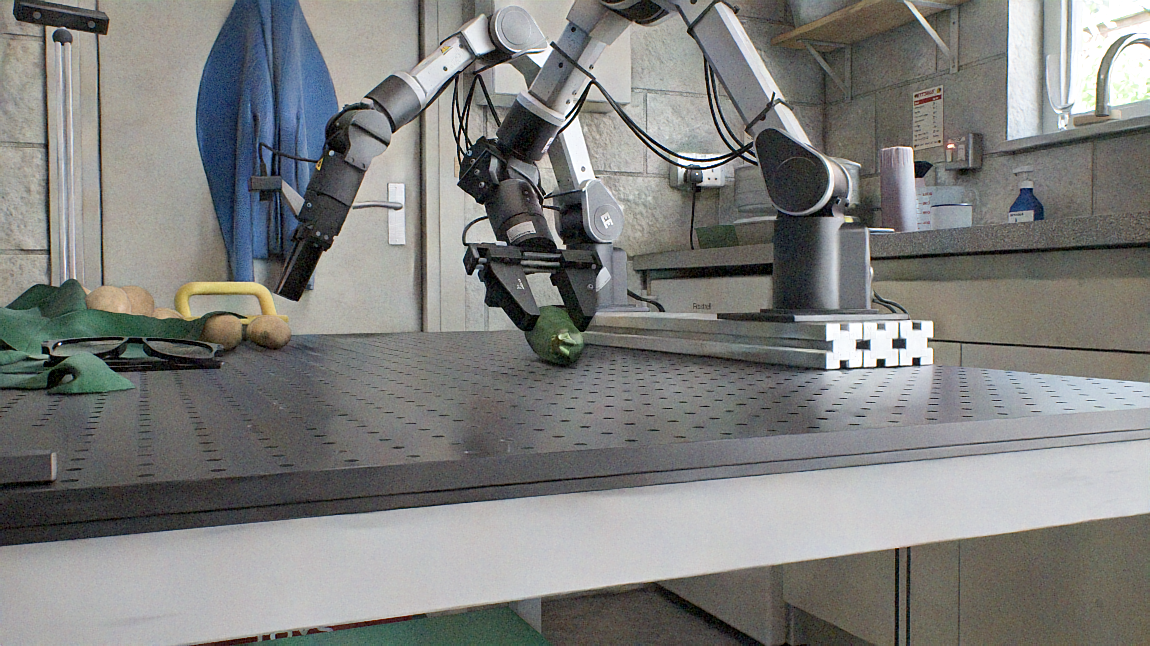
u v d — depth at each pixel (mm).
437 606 406
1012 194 2243
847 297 926
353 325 2382
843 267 925
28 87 2073
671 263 2440
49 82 2074
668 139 2669
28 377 774
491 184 1058
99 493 344
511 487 407
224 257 2263
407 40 2414
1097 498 561
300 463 387
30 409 575
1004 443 517
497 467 403
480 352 1119
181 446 432
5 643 343
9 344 995
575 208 1405
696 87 2699
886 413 538
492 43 1302
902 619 1758
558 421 510
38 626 347
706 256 2284
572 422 506
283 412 555
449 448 422
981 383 712
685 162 2634
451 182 2420
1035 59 2284
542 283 2538
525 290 979
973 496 523
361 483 381
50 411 565
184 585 366
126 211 2180
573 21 1033
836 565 1927
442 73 1264
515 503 418
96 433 474
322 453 411
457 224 2429
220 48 2239
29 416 542
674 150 2678
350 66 2362
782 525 474
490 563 414
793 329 877
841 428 479
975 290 1588
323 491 375
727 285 2246
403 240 2420
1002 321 1539
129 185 2181
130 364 860
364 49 2374
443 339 1447
